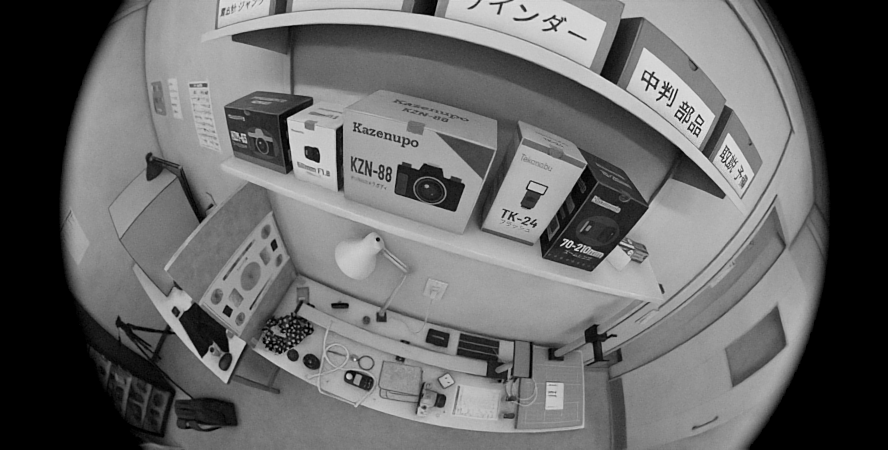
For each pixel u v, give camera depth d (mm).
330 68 407
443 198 355
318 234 782
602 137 396
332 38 363
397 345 886
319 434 919
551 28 178
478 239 399
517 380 879
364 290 976
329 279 995
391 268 812
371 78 414
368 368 803
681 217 445
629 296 387
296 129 332
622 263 413
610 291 385
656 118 185
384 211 396
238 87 449
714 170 185
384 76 409
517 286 745
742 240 396
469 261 705
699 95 154
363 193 380
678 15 175
